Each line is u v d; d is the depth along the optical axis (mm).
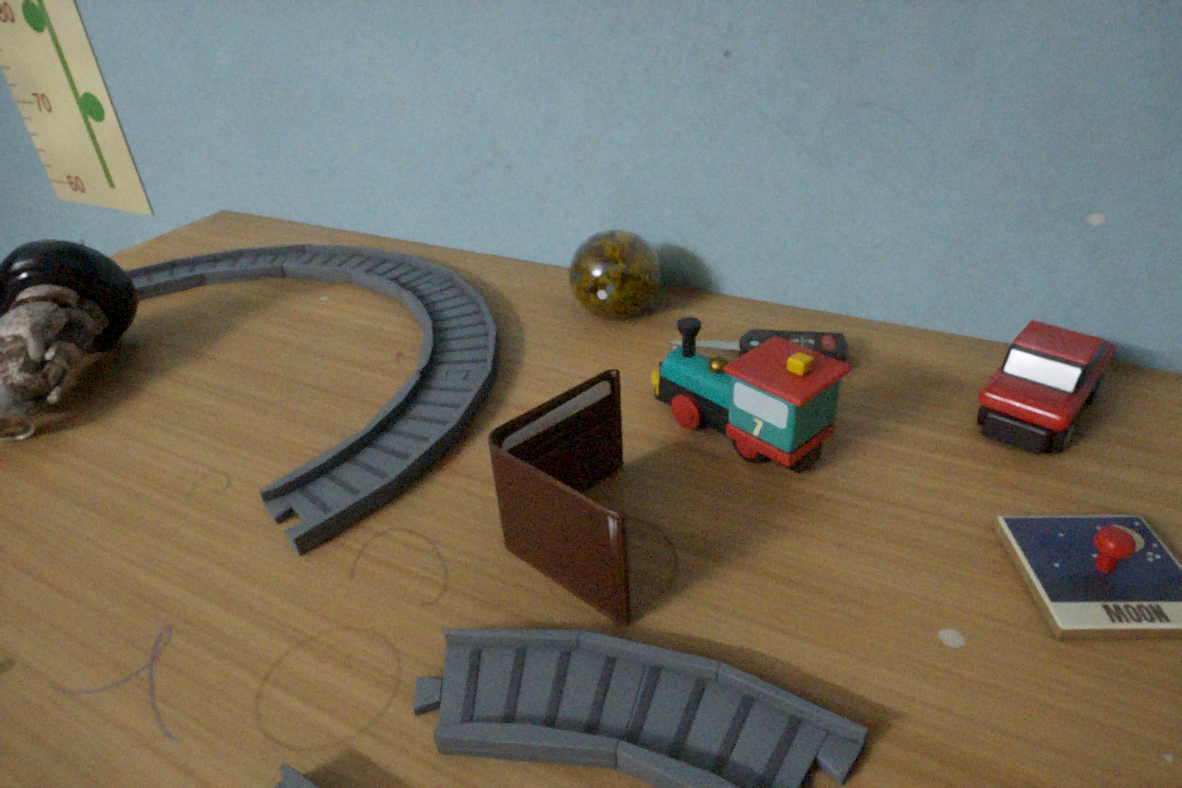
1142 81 413
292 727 298
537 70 583
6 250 1153
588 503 305
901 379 485
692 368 437
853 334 536
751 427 400
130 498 424
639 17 526
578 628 332
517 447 361
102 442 472
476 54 600
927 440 431
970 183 480
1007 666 304
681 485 409
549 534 338
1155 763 268
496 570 364
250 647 332
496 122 624
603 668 308
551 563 349
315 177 756
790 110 510
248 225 795
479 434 458
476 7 580
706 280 606
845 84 485
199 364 549
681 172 569
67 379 541
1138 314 472
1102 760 270
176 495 424
